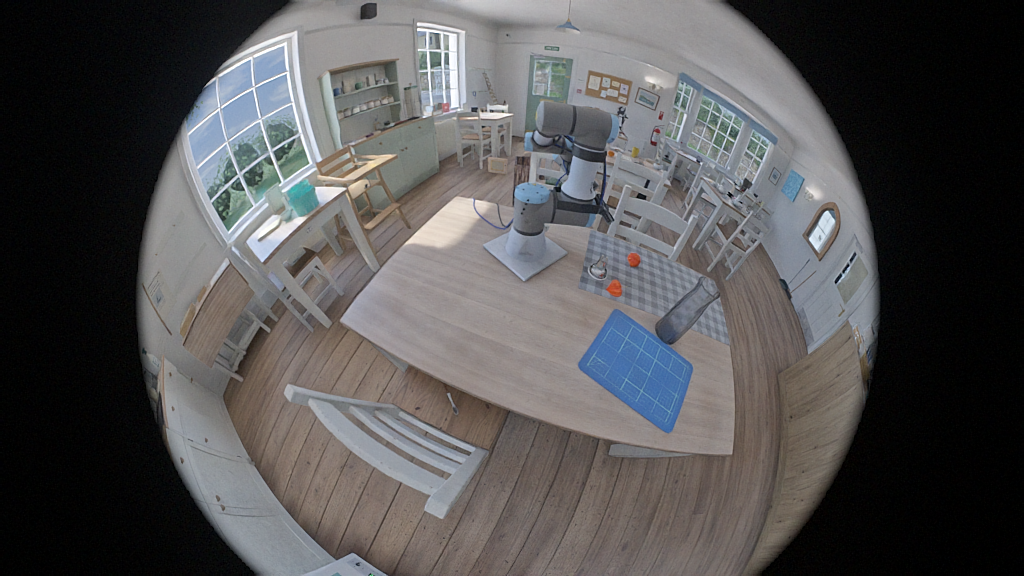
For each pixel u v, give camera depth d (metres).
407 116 1.965
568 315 0.556
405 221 1.873
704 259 1.964
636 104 2.713
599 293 0.602
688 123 2.630
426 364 0.466
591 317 0.555
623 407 0.417
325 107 1.043
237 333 0.942
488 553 0.607
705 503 0.616
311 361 1.132
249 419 0.738
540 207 0.523
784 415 0.747
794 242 1.649
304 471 0.692
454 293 0.584
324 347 1.206
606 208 0.662
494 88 3.378
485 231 0.746
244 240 0.912
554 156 0.636
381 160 1.277
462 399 0.694
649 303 0.589
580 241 0.737
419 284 0.598
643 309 0.575
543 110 0.329
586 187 0.473
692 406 0.402
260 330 1.199
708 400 0.405
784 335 1.336
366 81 1.209
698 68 1.347
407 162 2.152
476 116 2.205
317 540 0.410
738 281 1.811
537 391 0.442
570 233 0.761
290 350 1.149
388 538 0.584
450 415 0.659
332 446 0.845
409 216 2.093
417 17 0.964
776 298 1.720
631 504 0.740
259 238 0.770
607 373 0.463
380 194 2.015
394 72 1.343
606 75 2.471
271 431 0.766
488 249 0.678
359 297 0.564
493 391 0.439
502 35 2.279
